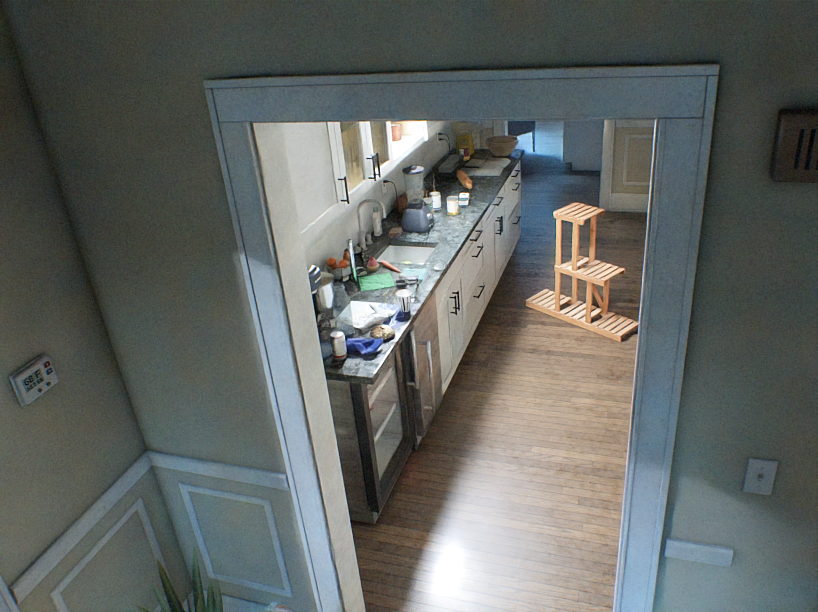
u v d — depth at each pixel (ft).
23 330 6.330
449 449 12.404
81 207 6.645
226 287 6.545
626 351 14.893
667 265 5.044
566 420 12.893
